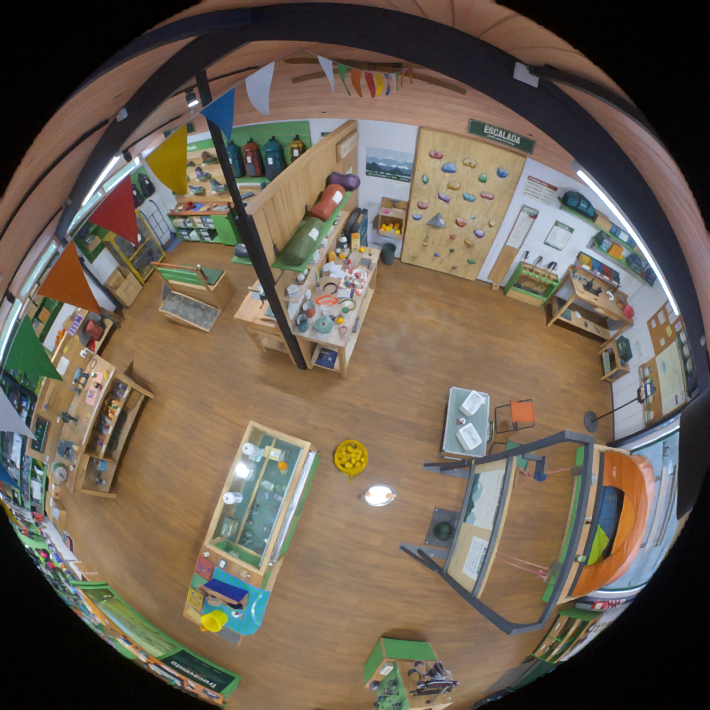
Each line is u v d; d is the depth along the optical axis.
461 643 1.593
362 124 2.437
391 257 4.013
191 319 3.644
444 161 2.492
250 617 1.318
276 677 1.342
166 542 2.271
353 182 2.175
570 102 0.356
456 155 2.369
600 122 0.315
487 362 3.321
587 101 0.232
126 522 2.314
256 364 3.406
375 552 2.331
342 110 2.319
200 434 2.968
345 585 2.151
